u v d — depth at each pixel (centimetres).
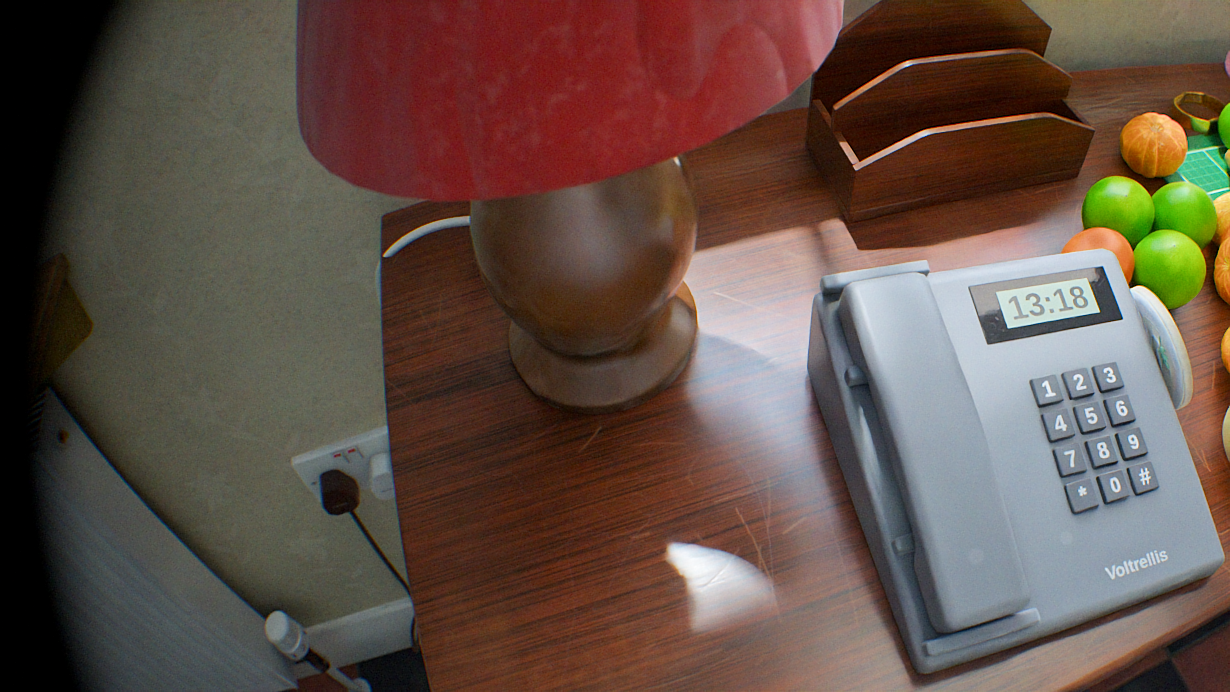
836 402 44.9
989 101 61.5
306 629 89.7
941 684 41.2
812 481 46.8
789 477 46.7
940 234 60.1
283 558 77.4
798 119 65.3
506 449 44.0
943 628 38.8
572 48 22.5
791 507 45.6
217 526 66.9
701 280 53.8
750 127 63.8
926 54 60.4
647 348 47.1
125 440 50.7
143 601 53.8
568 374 45.4
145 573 52.1
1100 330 49.0
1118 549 44.6
